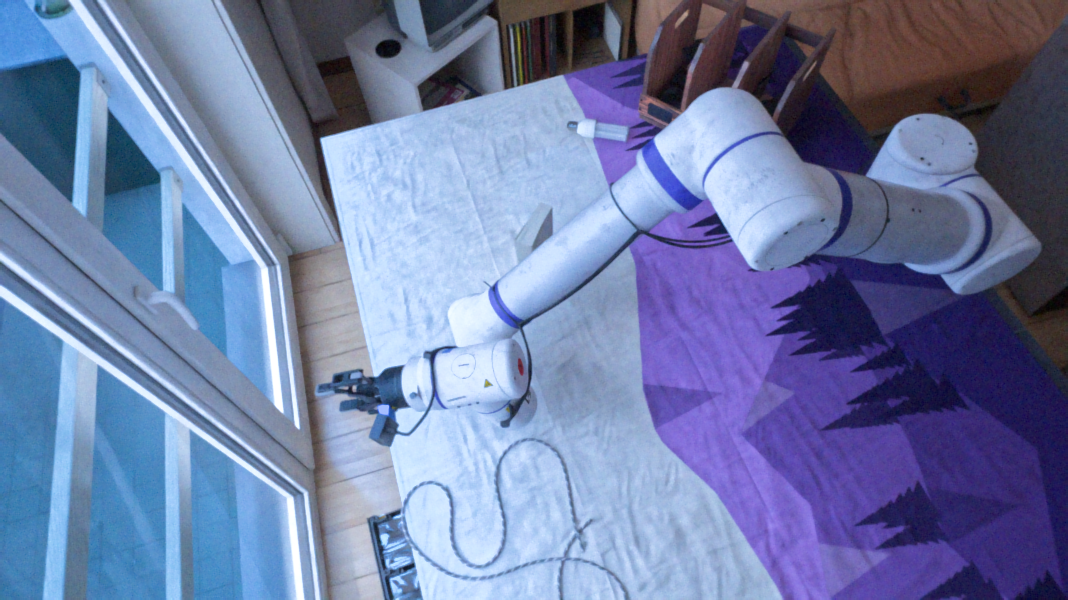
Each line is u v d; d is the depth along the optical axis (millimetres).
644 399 1379
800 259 970
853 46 2547
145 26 1744
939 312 1447
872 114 2532
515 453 1335
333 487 2180
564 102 1814
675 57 1734
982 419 1326
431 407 1128
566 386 1401
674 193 1034
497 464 1320
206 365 1511
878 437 1318
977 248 1177
